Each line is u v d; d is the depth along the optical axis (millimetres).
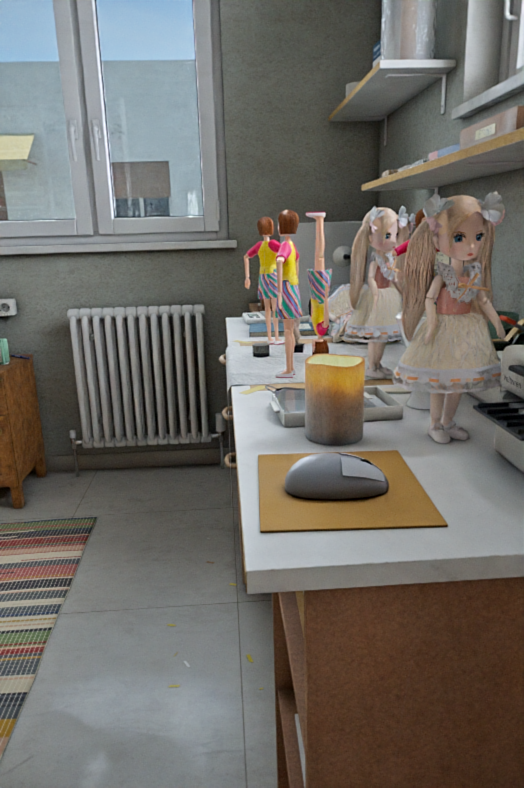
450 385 690
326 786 547
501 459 682
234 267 2460
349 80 2301
